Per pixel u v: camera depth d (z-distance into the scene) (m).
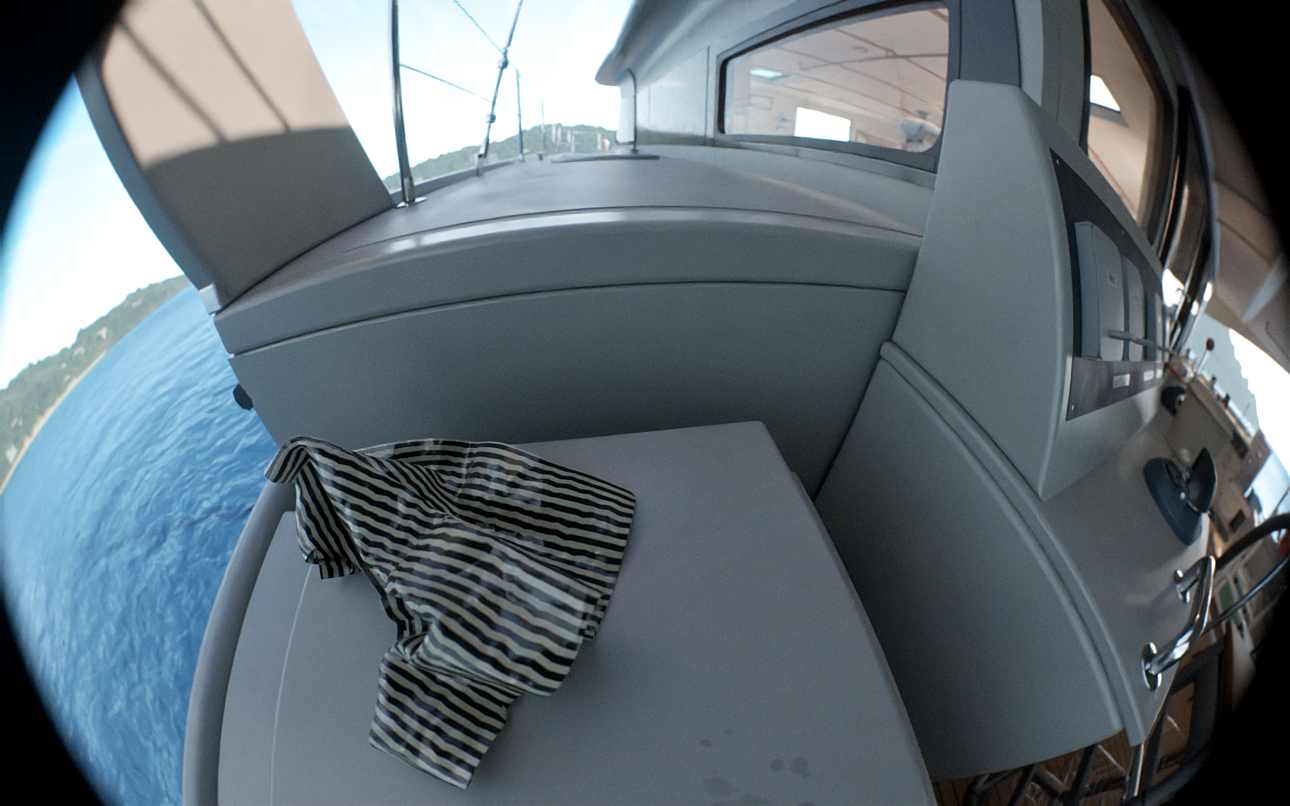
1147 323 0.220
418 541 0.199
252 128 0.198
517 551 0.168
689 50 1.347
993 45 0.191
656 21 1.421
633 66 2.509
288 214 0.319
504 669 0.131
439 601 0.137
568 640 0.148
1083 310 0.165
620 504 0.248
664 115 2.009
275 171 0.269
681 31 1.361
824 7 0.471
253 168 0.227
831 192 0.731
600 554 0.224
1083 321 0.168
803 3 0.519
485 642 0.134
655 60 1.975
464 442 0.276
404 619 0.176
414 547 0.177
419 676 0.143
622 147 3.552
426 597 0.138
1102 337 0.153
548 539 0.231
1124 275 0.159
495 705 0.149
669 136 1.984
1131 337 0.133
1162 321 0.229
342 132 0.391
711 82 1.205
